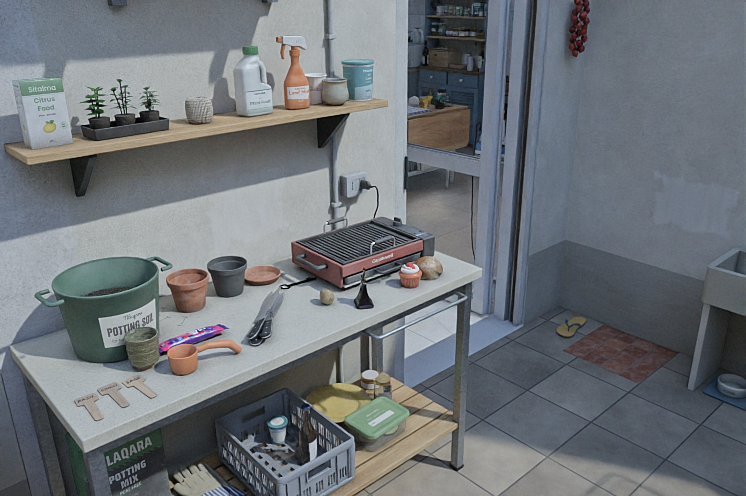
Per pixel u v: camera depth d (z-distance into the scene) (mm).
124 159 1867
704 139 3013
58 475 1912
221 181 2100
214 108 2015
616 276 3530
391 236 2143
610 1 3177
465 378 2412
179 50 1892
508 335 3539
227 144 2079
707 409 2908
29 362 1692
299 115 2007
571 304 3794
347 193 2431
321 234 2280
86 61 1728
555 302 3827
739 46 2810
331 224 2471
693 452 2641
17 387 1831
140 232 1958
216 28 1951
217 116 1976
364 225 2384
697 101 2994
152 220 1974
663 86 3091
